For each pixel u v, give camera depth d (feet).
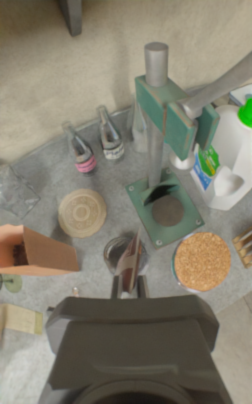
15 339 1.393
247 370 3.182
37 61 1.024
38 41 0.934
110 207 1.768
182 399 0.206
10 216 1.835
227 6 1.229
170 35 1.217
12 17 0.839
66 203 1.797
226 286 1.419
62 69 1.167
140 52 1.283
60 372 0.234
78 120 1.711
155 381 0.208
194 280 0.991
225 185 1.422
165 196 1.704
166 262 1.556
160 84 0.717
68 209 1.788
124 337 0.304
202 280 0.985
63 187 1.885
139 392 0.197
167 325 0.332
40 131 1.602
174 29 1.186
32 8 0.839
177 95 0.700
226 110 1.045
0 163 1.644
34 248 0.977
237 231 1.574
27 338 1.388
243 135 0.958
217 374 0.233
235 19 1.328
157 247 1.569
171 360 0.249
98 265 1.598
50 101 1.379
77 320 0.344
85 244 1.671
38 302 1.507
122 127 1.978
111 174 1.882
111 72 1.380
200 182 1.661
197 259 1.031
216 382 0.224
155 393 0.198
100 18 0.963
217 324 0.351
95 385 0.213
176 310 0.366
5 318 1.447
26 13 0.843
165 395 0.199
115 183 1.845
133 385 0.201
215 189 1.433
